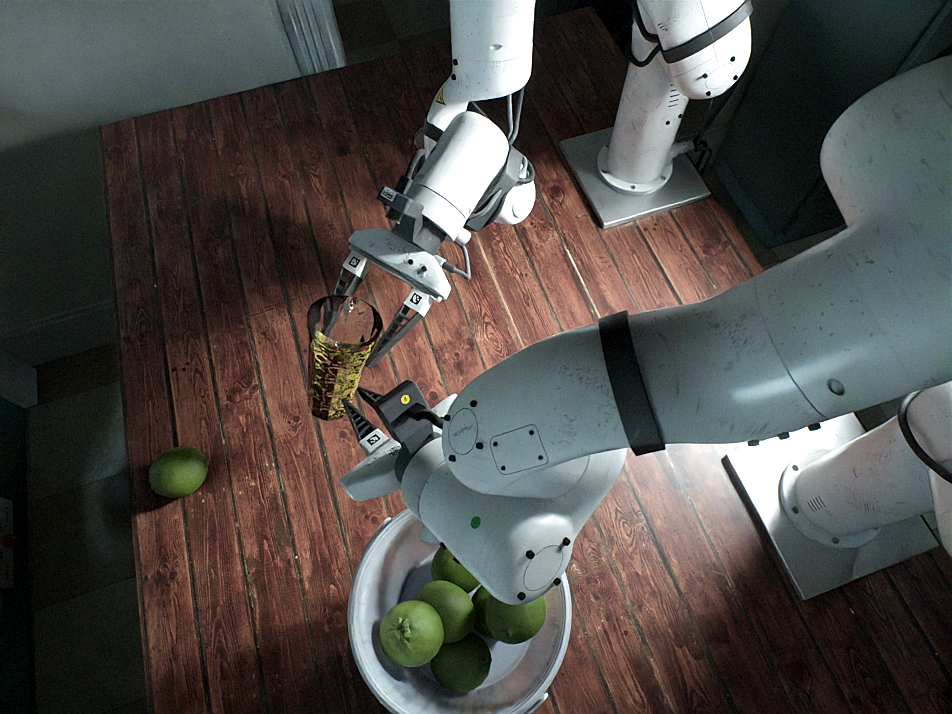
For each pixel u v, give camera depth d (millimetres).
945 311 241
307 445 808
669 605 716
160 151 1040
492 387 353
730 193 2075
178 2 1110
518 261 930
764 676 682
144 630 713
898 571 728
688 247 936
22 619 1503
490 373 362
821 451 770
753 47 1717
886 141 267
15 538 1521
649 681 682
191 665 697
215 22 1162
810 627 703
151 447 811
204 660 699
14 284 1561
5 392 1686
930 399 523
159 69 1205
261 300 907
